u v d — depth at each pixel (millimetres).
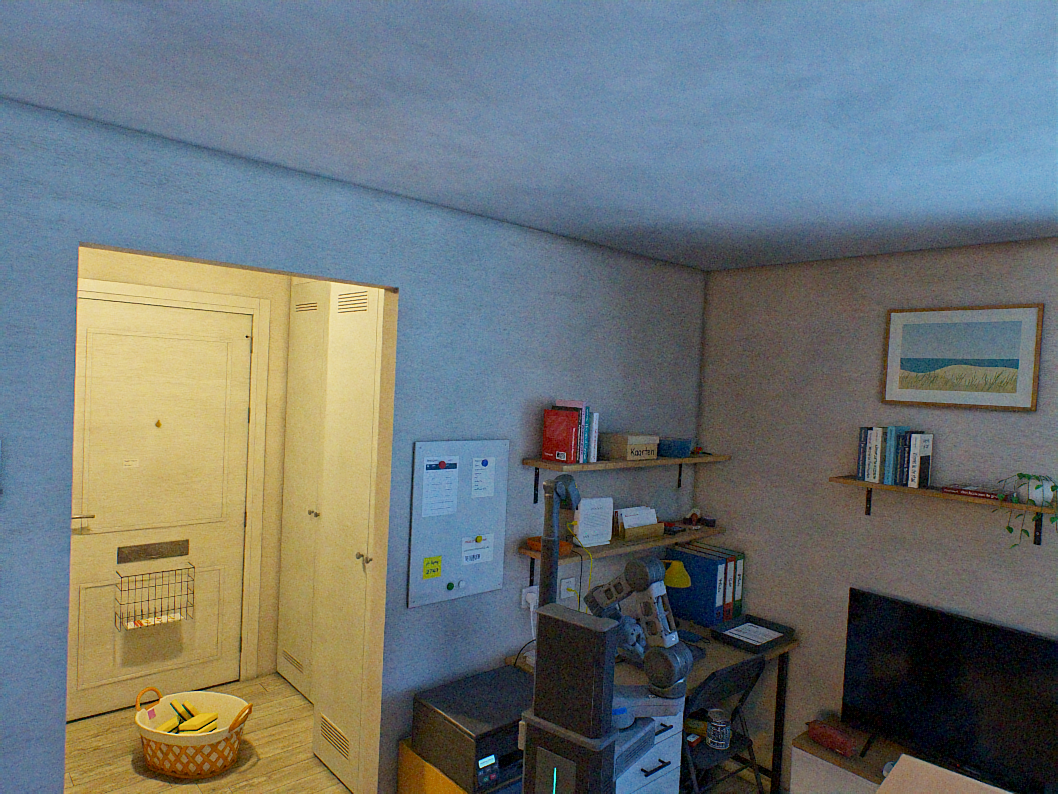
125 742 3287
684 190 2044
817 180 1885
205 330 3751
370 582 2872
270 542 4054
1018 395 2450
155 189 1795
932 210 2127
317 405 3746
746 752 3242
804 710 3034
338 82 1399
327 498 3187
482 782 2070
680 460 3011
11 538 1636
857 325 2886
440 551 2451
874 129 1505
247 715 3189
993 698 2315
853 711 2659
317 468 3734
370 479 2888
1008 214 2129
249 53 1289
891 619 2561
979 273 2556
